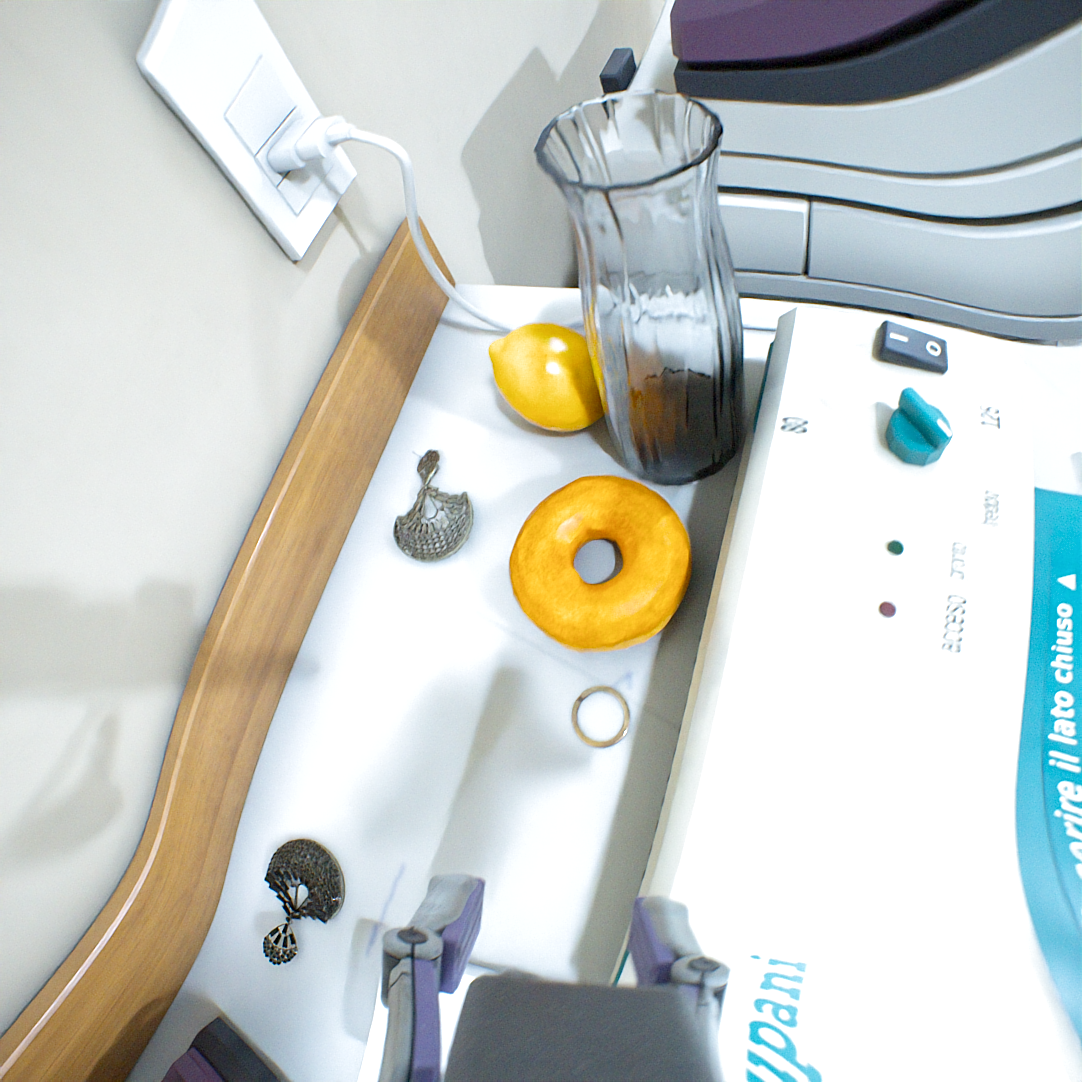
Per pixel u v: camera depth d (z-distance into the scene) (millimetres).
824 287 423
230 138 264
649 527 324
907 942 184
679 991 53
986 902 183
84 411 240
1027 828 220
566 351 351
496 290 470
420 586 388
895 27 263
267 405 353
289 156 283
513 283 608
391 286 410
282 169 293
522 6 498
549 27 552
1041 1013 177
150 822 296
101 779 272
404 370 442
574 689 339
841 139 307
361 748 357
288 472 360
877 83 276
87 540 254
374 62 351
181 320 283
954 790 198
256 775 368
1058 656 239
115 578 274
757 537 255
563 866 306
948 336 266
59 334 223
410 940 107
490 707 347
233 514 344
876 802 206
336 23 320
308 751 365
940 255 351
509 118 531
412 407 447
